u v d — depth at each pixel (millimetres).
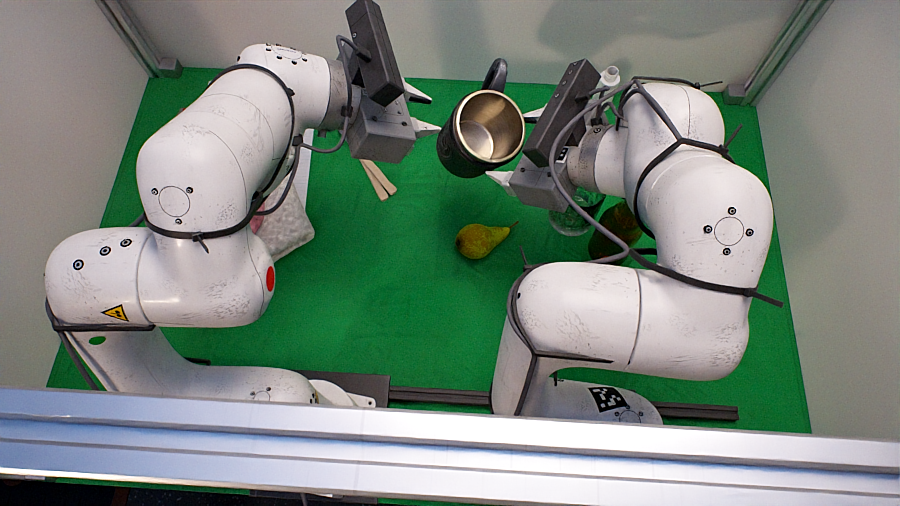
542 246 988
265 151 466
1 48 778
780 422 875
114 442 215
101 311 446
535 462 213
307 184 1035
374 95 580
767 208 397
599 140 636
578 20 973
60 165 900
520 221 1006
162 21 1031
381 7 973
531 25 989
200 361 633
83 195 957
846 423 791
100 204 1002
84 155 954
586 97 609
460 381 899
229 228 417
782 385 897
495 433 210
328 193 1028
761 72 1023
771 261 977
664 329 414
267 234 953
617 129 619
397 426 211
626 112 566
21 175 824
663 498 202
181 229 407
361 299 951
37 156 852
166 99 1107
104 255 440
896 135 726
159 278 435
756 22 955
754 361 911
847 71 831
